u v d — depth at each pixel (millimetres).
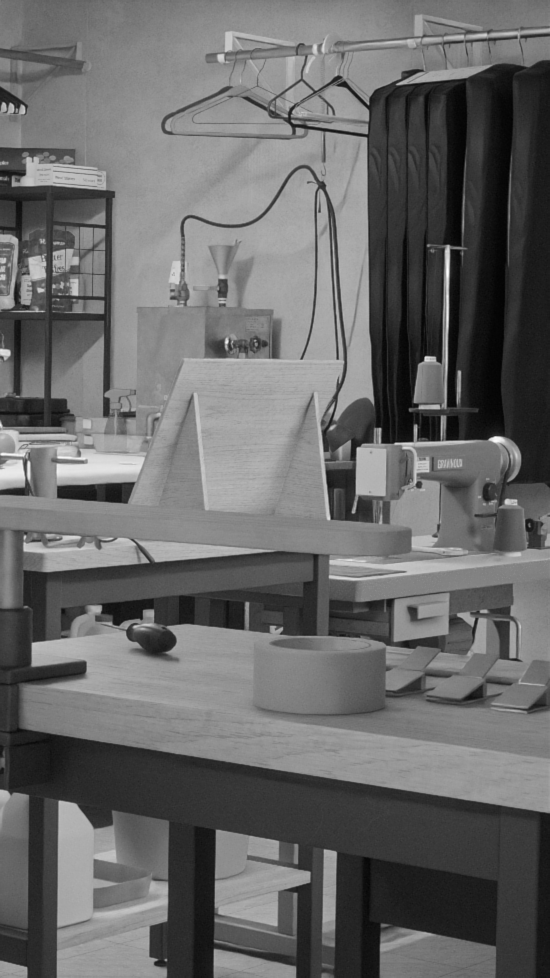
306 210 6740
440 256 5770
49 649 2169
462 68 5958
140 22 7106
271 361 4070
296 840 1825
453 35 6031
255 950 4626
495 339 5769
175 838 2322
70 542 3744
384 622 4427
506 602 4975
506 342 5651
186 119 7007
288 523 1773
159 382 6640
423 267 5803
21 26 7411
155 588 3885
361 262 6625
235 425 4084
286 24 6759
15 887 3791
